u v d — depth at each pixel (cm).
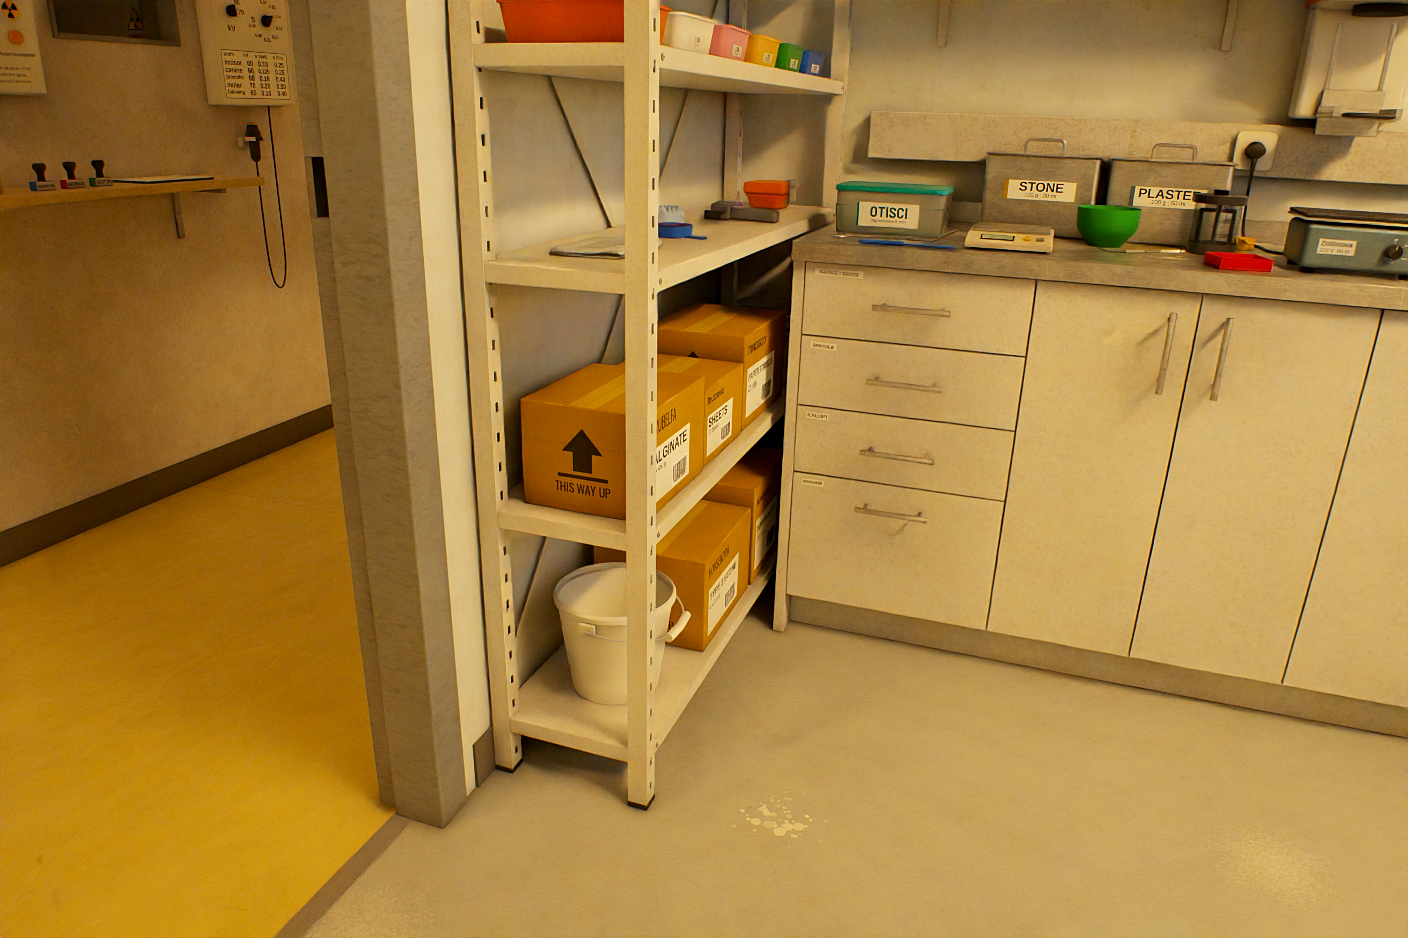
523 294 159.6
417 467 136.4
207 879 144.9
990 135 222.2
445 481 145.5
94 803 159.8
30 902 138.9
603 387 157.7
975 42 221.0
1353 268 164.8
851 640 218.3
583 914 141.1
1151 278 168.5
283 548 256.0
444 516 146.5
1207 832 160.2
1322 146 200.1
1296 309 163.8
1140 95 212.9
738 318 204.3
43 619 216.8
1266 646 184.1
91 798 161.0
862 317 190.8
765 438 272.4
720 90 219.6
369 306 127.7
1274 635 182.9
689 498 161.7
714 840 156.6
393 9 117.5
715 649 190.7
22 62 222.5
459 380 145.2
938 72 225.9
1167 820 163.0
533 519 151.2
